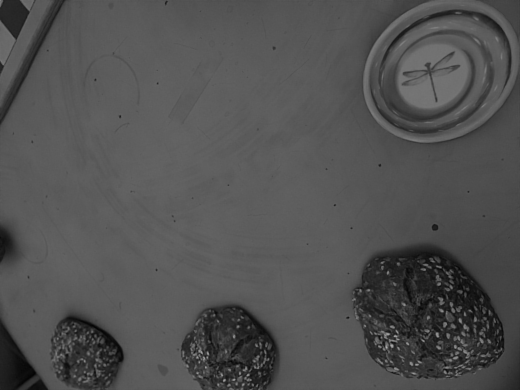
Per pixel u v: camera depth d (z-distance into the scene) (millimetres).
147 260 370
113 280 398
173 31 295
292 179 286
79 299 430
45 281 447
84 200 385
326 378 320
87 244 400
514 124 221
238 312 329
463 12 203
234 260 327
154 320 388
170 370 398
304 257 299
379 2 233
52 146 384
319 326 310
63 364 405
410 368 256
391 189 258
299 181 284
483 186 235
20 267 461
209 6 278
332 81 256
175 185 333
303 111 269
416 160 247
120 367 431
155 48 305
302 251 298
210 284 345
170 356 392
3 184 433
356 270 284
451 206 246
